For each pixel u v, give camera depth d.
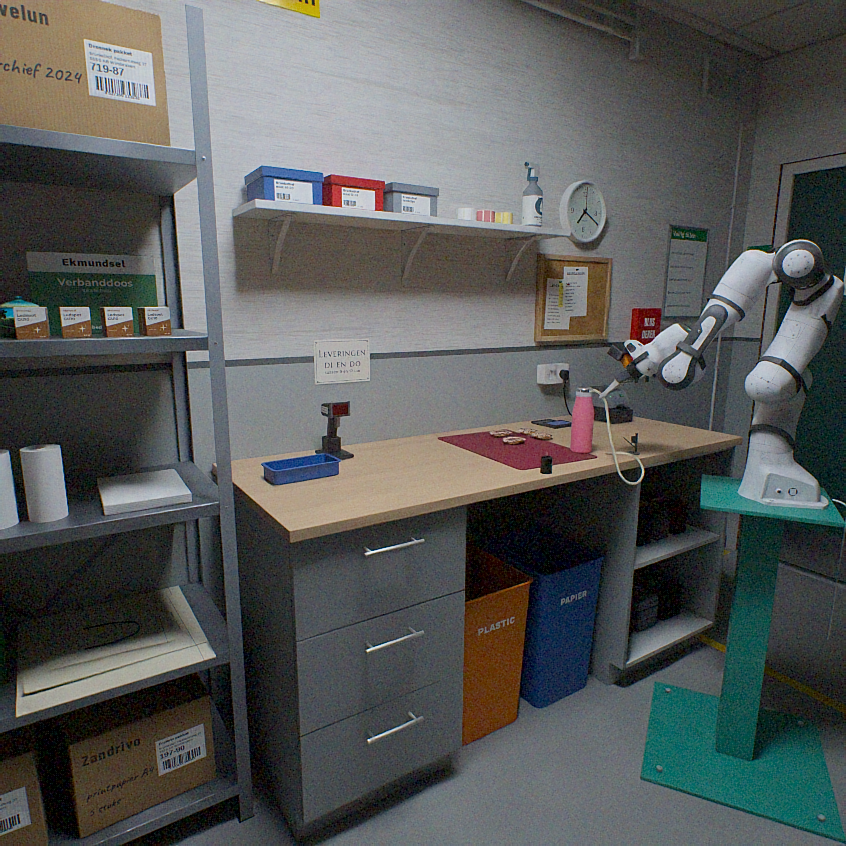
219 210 1.778
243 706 1.591
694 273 3.056
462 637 1.708
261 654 1.679
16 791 1.359
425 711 1.680
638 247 2.803
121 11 1.204
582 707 2.123
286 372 1.976
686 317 3.075
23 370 1.582
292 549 1.369
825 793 1.739
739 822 1.655
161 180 1.467
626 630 2.142
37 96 1.155
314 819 1.609
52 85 1.165
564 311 2.594
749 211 3.212
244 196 1.809
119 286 1.475
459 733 1.769
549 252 2.509
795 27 2.705
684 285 3.028
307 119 1.872
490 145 2.258
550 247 2.508
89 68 1.192
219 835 1.606
